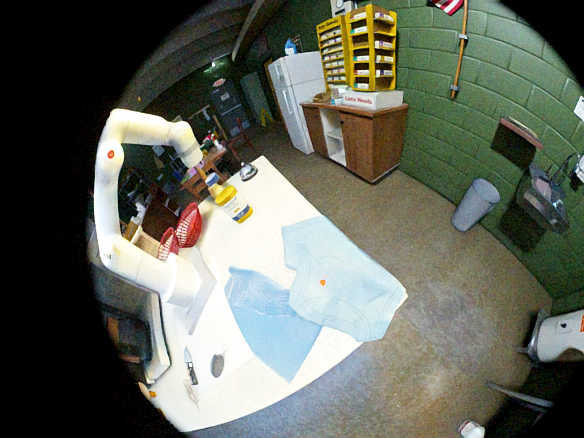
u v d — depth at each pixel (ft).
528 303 2.479
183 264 0.780
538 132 1.282
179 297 0.615
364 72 2.554
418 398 1.902
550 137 1.065
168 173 8.546
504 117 1.707
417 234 4.318
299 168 6.573
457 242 4.044
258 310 0.799
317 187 5.708
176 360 0.418
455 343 2.554
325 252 0.986
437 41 1.501
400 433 1.306
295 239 1.077
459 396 1.655
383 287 0.818
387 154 4.710
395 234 4.378
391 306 0.792
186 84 4.622
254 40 4.389
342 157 6.134
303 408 1.873
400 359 2.580
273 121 12.287
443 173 4.434
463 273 3.515
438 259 3.837
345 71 3.654
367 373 2.459
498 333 2.354
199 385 0.365
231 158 8.889
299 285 0.825
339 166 6.348
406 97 3.461
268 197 1.371
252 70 8.050
